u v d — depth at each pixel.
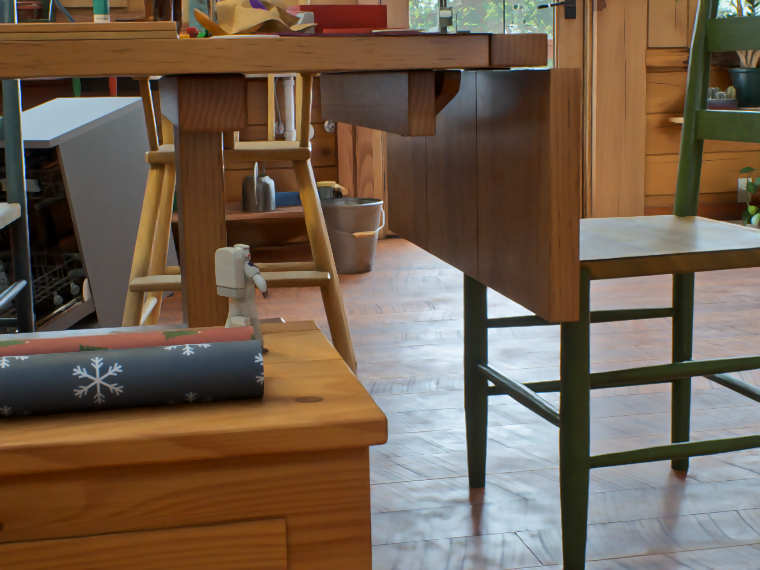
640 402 2.694
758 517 1.992
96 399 0.975
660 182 5.669
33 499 0.945
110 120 3.345
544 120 1.451
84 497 0.953
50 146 3.136
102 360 0.979
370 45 1.376
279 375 1.095
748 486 2.140
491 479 2.207
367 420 0.958
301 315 3.753
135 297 2.520
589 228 2.018
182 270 1.860
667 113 5.625
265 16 1.594
